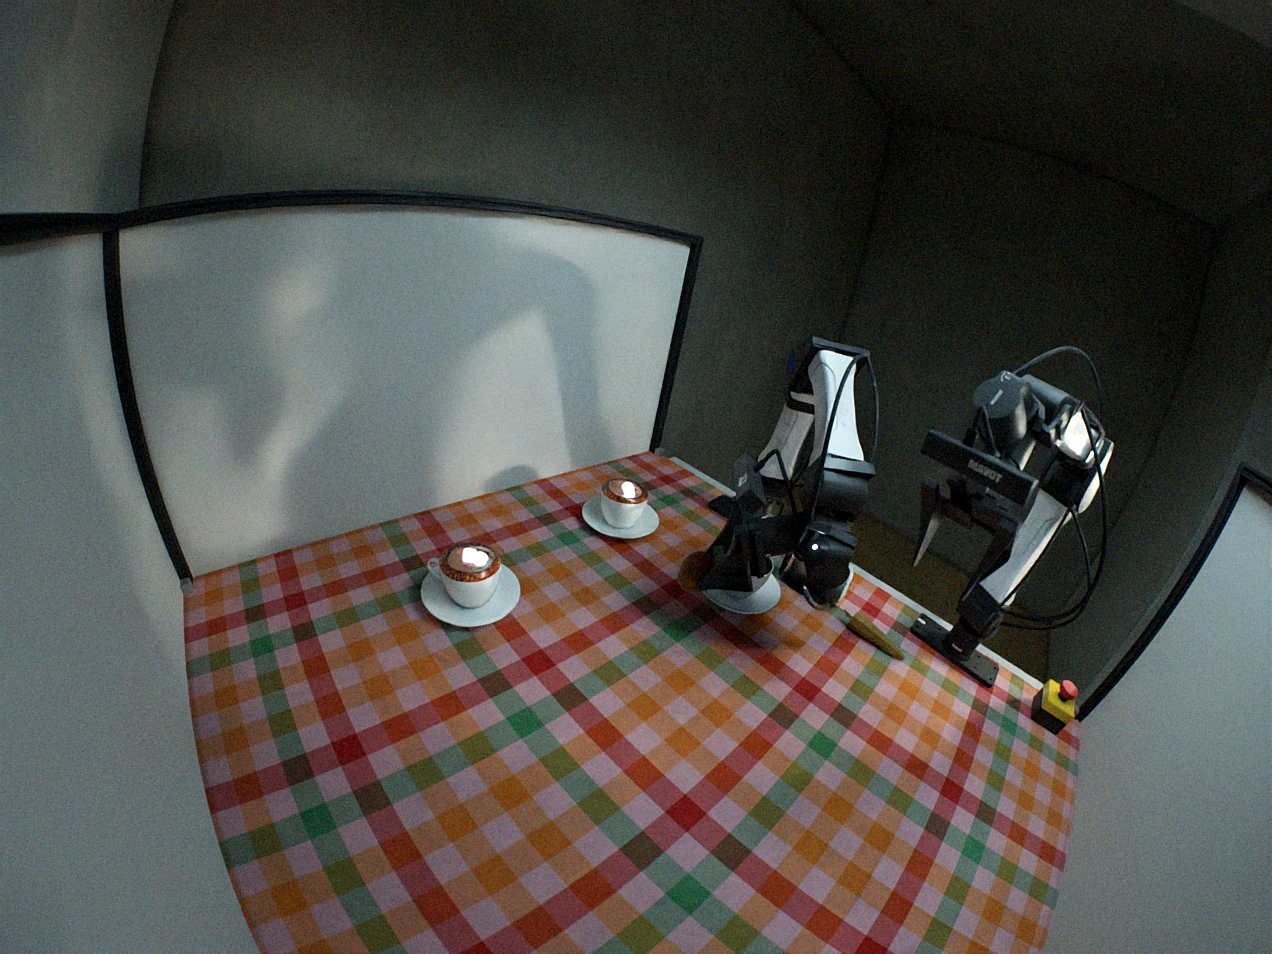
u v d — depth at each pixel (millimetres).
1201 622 313
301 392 563
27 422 132
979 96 1426
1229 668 211
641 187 1365
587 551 812
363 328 592
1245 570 244
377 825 337
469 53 790
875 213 2547
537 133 1041
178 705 318
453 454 813
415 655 543
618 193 1321
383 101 737
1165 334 1393
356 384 623
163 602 386
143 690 247
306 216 453
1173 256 1214
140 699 233
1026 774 460
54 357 172
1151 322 1447
